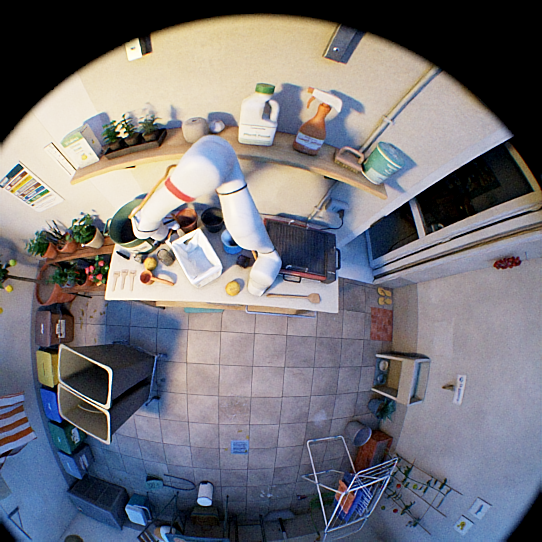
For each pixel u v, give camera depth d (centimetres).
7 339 64.0
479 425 70.1
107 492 131.5
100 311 152.2
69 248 76.3
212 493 174.0
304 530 161.4
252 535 154.4
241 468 178.9
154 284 83.2
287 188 68.7
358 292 194.8
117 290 79.7
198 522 154.3
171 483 166.1
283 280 93.0
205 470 172.6
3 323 58.0
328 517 181.3
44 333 102.9
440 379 126.7
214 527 162.0
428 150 24.3
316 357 188.1
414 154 29.6
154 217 34.9
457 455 81.6
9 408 44.8
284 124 33.8
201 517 163.6
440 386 125.2
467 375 95.6
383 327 201.6
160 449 164.6
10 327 68.1
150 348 162.8
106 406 77.8
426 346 149.9
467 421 84.3
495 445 46.2
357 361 196.3
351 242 192.9
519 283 40.8
